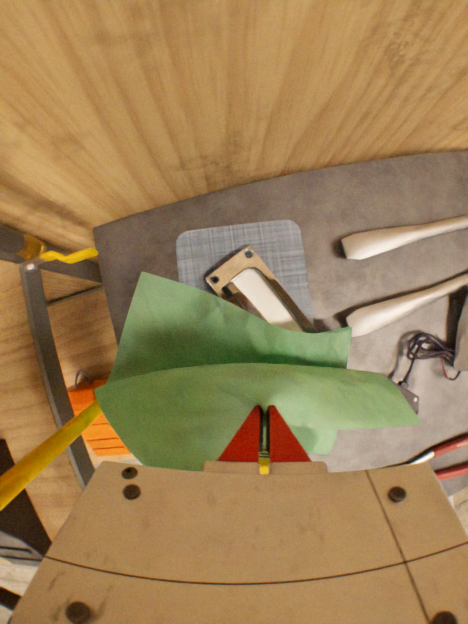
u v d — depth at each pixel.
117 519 0.075
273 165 0.337
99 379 0.691
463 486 0.329
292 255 0.340
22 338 0.297
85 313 0.698
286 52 0.160
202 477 0.094
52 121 0.163
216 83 0.179
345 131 0.284
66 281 0.585
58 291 0.647
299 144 0.297
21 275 0.301
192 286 0.339
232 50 0.151
